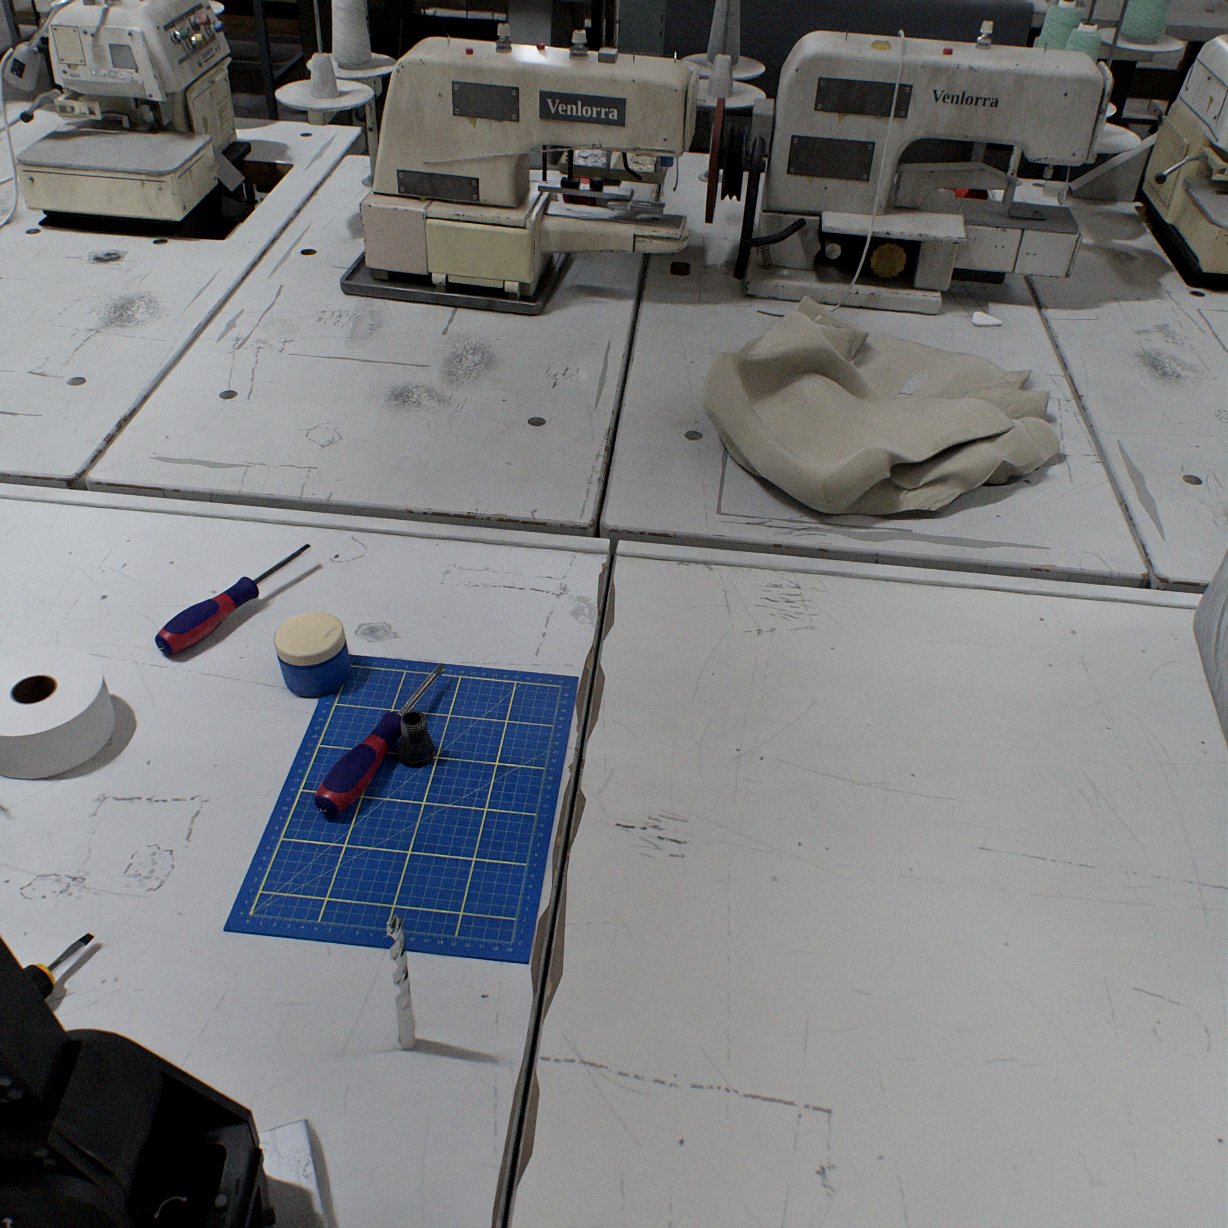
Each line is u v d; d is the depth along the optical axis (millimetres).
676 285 1722
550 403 1441
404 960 733
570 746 1014
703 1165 739
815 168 1622
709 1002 828
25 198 1744
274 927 858
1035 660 1127
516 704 1047
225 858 907
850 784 993
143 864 899
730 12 1825
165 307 1597
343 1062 782
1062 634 1159
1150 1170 749
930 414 1350
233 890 885
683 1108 768
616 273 1745
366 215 1601
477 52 1507
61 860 899
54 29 1712
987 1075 794
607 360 1533
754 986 840
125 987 819
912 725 1051
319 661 1021
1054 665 1122
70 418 1368
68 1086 530
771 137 1642
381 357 1514
